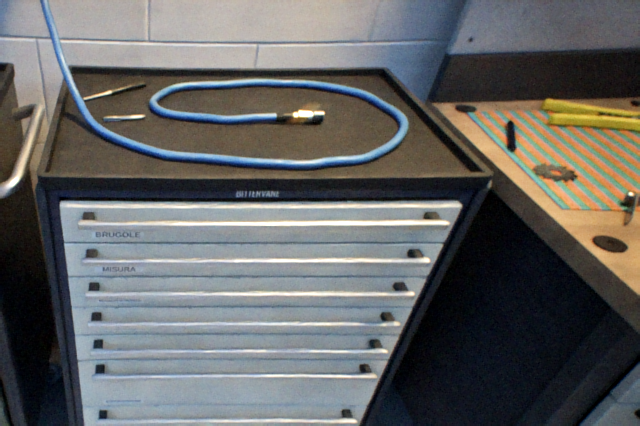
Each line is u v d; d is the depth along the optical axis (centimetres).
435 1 118.6
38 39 120.0
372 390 114.8
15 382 111.1
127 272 90.9
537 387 100.2
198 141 92.4
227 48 122.3
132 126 96.1
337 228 82.1
